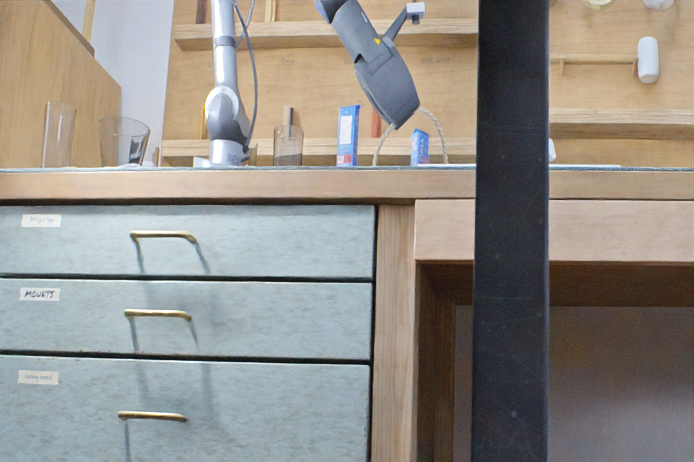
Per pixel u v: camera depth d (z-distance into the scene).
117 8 2.638
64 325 1.653
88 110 2.371
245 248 1.665
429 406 2.205
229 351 1.636
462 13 2.576
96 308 1.657
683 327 2.435
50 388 1.635
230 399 1.622
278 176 1.672
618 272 2.105
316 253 1.659
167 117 2.558
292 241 1.664
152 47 2.613
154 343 1.643
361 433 1.606
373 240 1.665
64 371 1.640
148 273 1.664
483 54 0.520
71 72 2.274
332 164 2.501
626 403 2.409
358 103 2.544
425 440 2.131
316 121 2.540
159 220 1.679
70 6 2.645
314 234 1.665
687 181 1.646
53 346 1.648
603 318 2.446
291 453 1.604
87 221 1.684
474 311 0.498
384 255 1.673
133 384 1.632
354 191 1.663
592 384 2.419
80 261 1.672
